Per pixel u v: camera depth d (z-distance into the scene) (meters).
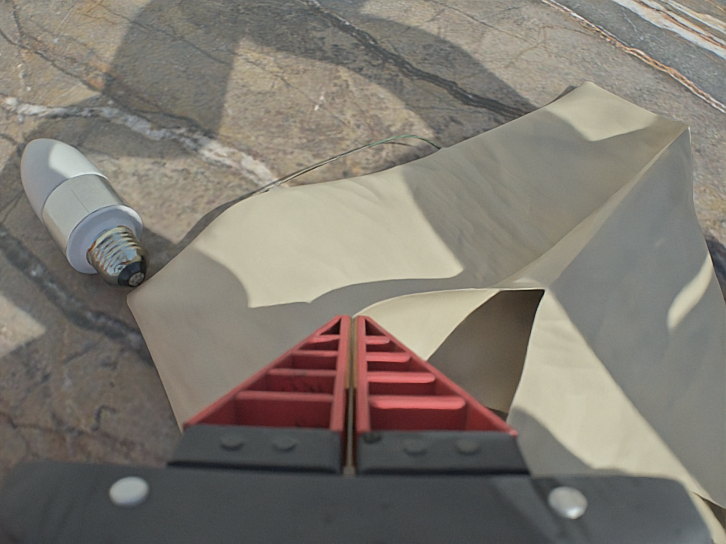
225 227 0.250
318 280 0.236
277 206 0.256
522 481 0.087
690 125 0.386
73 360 0.256
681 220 0.247
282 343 0.223
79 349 0.259
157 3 0.422
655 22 0.465
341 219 0.259
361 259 0.248
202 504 0.079
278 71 0.380
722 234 0.330
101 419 0.242
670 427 0.205
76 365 0.254
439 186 0.302
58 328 0.264
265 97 0.364
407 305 0.211
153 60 0.380
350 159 0.338
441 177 0.309
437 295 0.214
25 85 0.361
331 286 0.235
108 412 0.244
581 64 0.413
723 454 0.201
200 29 0.403
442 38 0.415
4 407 0.239
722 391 0.218
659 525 0.076
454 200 0.299
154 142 0.336
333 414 0.114
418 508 0.080
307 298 0.231
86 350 0.259
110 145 0.332
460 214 0.292
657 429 0.204
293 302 0.230
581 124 0.359
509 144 0.348
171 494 0.080
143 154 0.330
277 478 0.086
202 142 0.338
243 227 0.248
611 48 0.431
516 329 0.242
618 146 0.347
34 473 0.082
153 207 0.308
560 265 0.225
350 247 0.250
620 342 0.219
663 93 0.405
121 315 0.271
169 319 0.237
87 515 0.074
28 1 0.422
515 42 0.421
